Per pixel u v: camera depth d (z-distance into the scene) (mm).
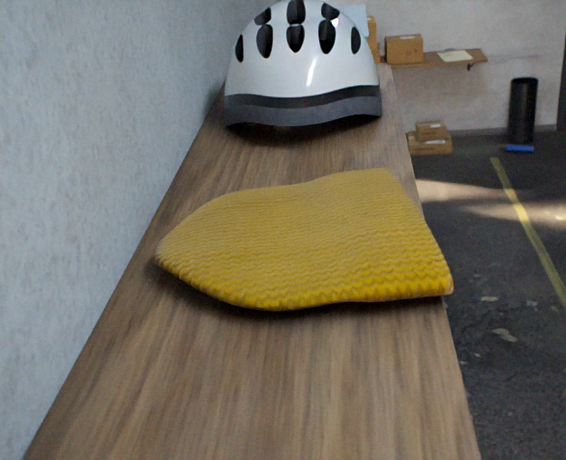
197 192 752
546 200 4911
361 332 509
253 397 456
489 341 3572
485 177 5325
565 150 5659
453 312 3813
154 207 723
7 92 432
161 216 706
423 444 410
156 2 769
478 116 6024
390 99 985
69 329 505
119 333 531
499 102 5964
